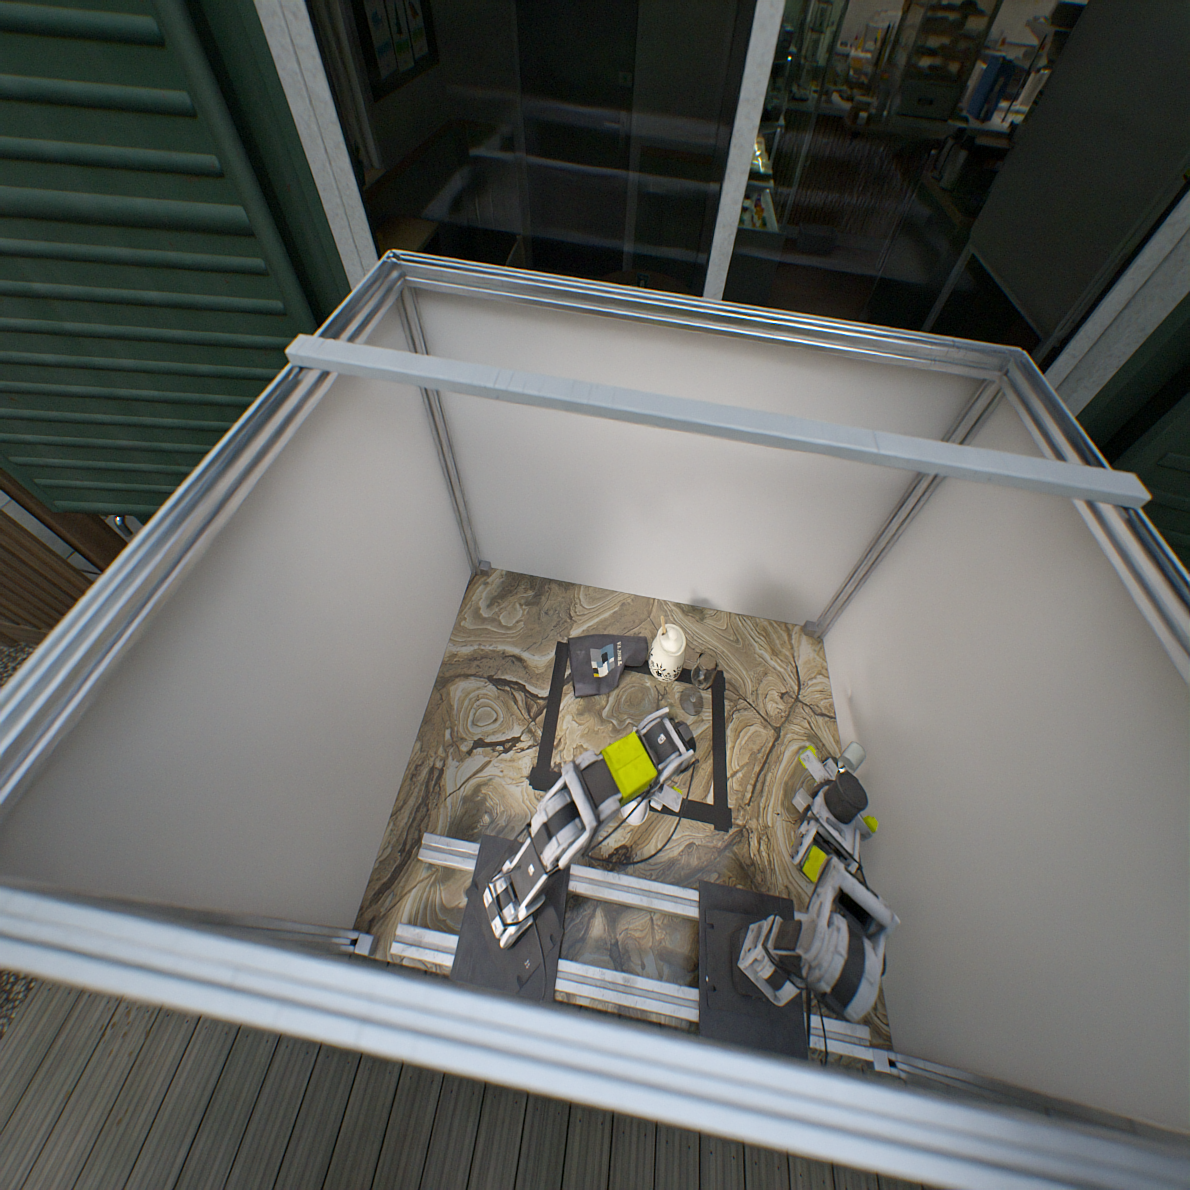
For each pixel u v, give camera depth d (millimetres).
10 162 622
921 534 847
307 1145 1217
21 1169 1164
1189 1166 226
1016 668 617
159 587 385
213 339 792
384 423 739
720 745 1033
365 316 620
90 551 1370
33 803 333
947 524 781
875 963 490
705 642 1174
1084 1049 485
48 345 806
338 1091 1274
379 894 843
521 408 873
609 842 914
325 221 744
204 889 490
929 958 715
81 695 334
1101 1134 232
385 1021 241
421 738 999
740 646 1175
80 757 360
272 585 539
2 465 993
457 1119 1260
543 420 884
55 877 352
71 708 329
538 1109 1280
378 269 670
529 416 883
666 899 839
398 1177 1197
